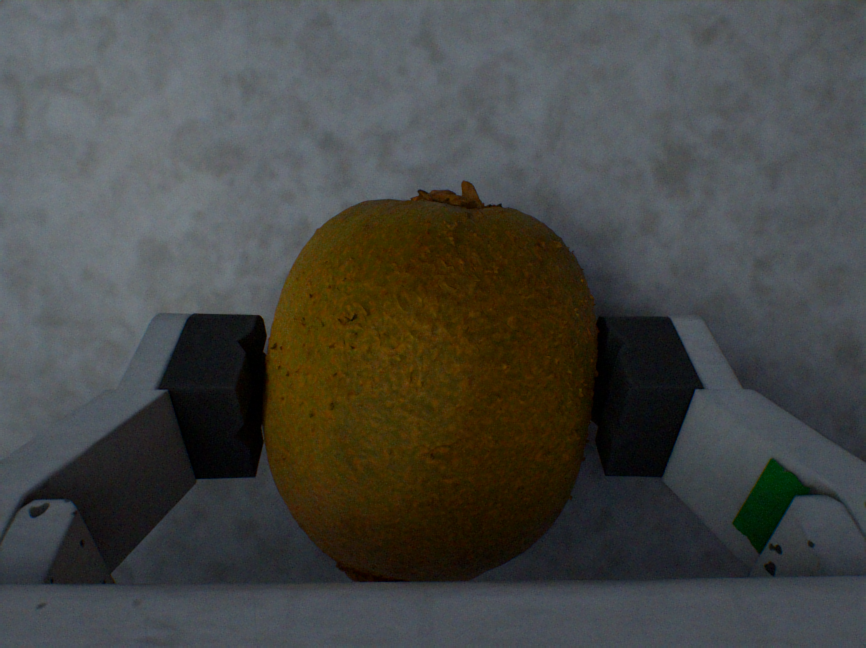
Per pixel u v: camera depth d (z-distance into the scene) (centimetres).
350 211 9.3
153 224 11.9
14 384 12.2
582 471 12.1
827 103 11.6
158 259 12.0
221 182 11.9
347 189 11.8
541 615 5.1
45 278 12.0
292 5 11.6
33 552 6.2
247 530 12.3
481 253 8.2
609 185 11.7
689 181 11.7
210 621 5.0
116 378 12.1
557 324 8.2
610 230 11.8
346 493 7.9
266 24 11.7
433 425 7.6
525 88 11.6
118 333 12.1
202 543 12.3
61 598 5.2
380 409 7.7
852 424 11.9
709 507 8.7
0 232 12.0
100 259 12.0
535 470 8.1
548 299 8.3
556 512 8.6
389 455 7.7
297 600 5.2
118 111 11.8
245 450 8.9
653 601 5.2
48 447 7.2
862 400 11.9
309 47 11.7
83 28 11.7
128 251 12.0
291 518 12.2
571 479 8.6
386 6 11.6
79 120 11.8
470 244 8.3
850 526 6.6
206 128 11.8
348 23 11.6
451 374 7.7
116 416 7.7
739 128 11.6
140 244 12.0
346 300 8.1
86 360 12.1
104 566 7.2
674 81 11.6
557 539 12.2
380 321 7.8
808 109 11.6
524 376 7.9
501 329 7.9
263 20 11.6
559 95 11.6
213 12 11.7
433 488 7.7
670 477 9.2
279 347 8.6
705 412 8.3
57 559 6.2
